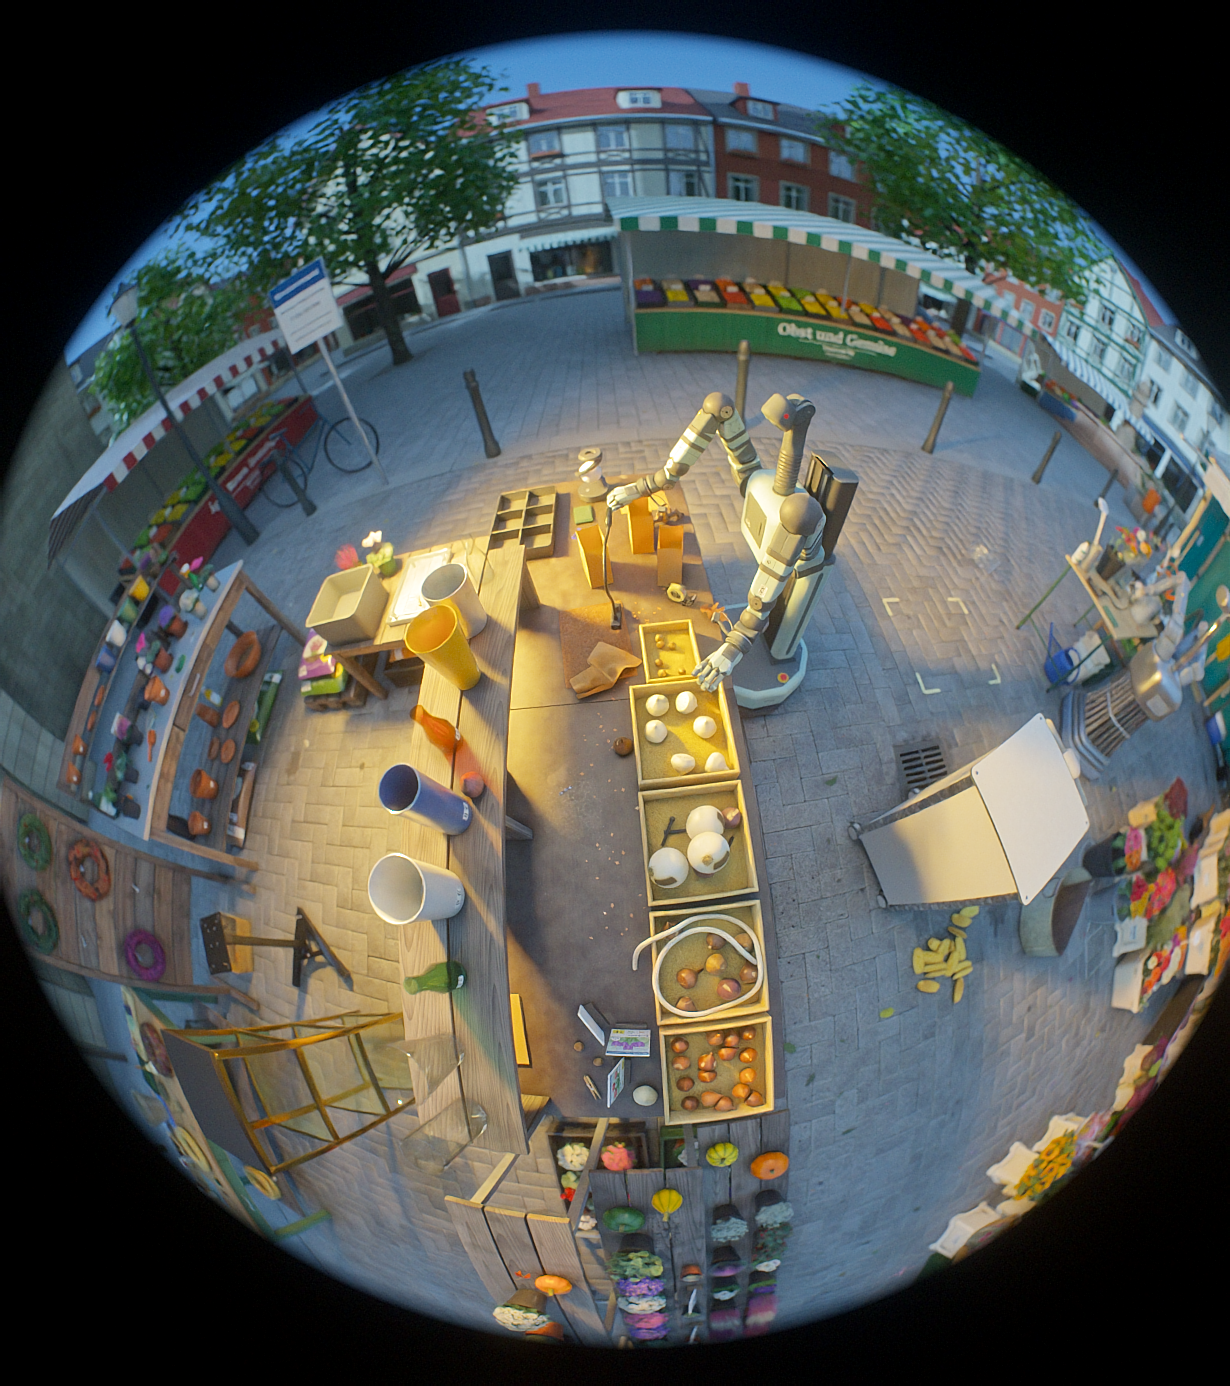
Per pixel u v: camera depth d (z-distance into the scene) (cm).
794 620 146.1
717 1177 59.3
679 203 250.8
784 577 80.6
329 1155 65.6
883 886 133.5
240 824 162.0
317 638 189.0
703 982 71.7
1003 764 79.1
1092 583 126.4
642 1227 37.3
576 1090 61.9
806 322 394.1
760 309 387.9
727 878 82.9
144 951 62.1
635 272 475.0
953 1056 91.6
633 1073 64.1
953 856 91.0
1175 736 129.2
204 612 140.1
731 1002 68.1
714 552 240.6
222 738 171.3
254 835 166.7
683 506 149.1
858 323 378.9
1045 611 207.0
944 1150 56.7
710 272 471.8
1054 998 85.7
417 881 64.6
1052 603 210.7
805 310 382.1
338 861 161.4
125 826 81.2
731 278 480.1
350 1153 71.7
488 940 61.4
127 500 236.1
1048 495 297.8
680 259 449.2
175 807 173.9
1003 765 79.0
